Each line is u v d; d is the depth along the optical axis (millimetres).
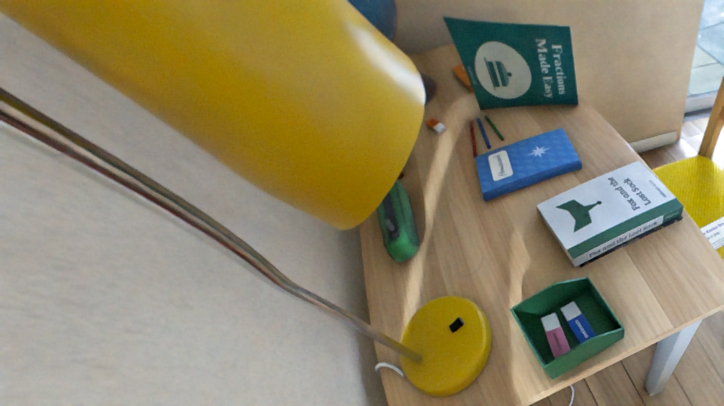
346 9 147
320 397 349
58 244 255
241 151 143
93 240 267
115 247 271
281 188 154
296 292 228
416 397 445
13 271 237
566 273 500
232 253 189
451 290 496
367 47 147
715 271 499
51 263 247
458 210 545
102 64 131
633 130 1402
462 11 737
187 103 133
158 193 165
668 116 1395
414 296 494
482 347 448
